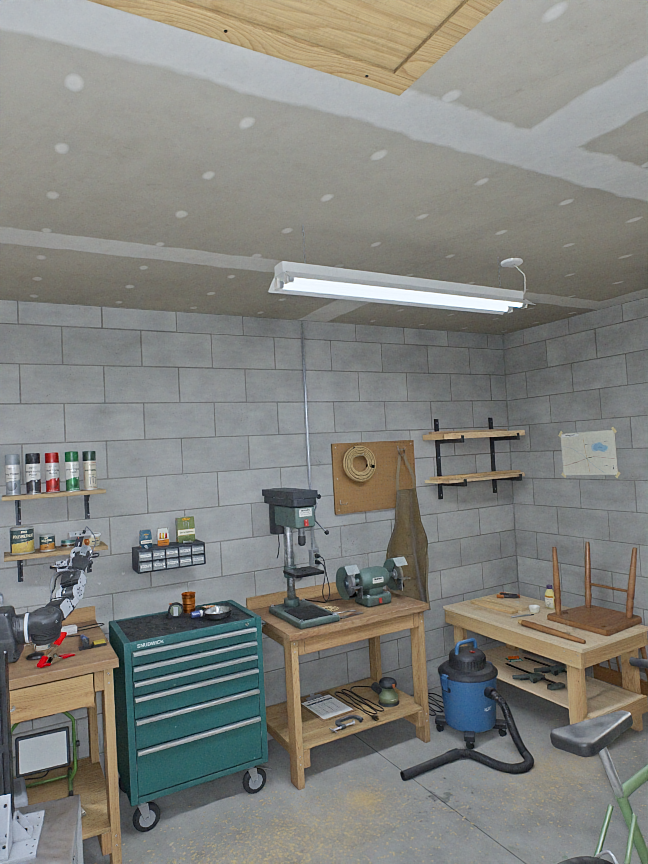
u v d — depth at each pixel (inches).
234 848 98.02
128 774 103.25
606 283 125.14
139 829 102.69
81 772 109.83
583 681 120.97
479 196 77.31
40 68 47.38
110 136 58.18
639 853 61.12
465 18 43.48
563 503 161.89
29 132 56.57
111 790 93.07
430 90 53.36
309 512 124.02
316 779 117.77
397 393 158.82
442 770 118.57
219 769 110.00
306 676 140.40
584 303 143.16
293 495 121.95
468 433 159.02
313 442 145.21
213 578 130.73
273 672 136.32
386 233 89.21
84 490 113.28
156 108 53.91
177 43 45.45
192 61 47.68
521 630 132.61
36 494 107.39
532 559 171.96
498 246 97.77
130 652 103.46
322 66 48.27
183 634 108.27
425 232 89.61
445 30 44.68
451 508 165.76
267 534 137.68
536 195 77.83
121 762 109.58
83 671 91.27
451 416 167.82
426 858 93.20
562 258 106.05
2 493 111.26
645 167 70.94
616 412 147.08
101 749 117.03
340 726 122.07
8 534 111.36
